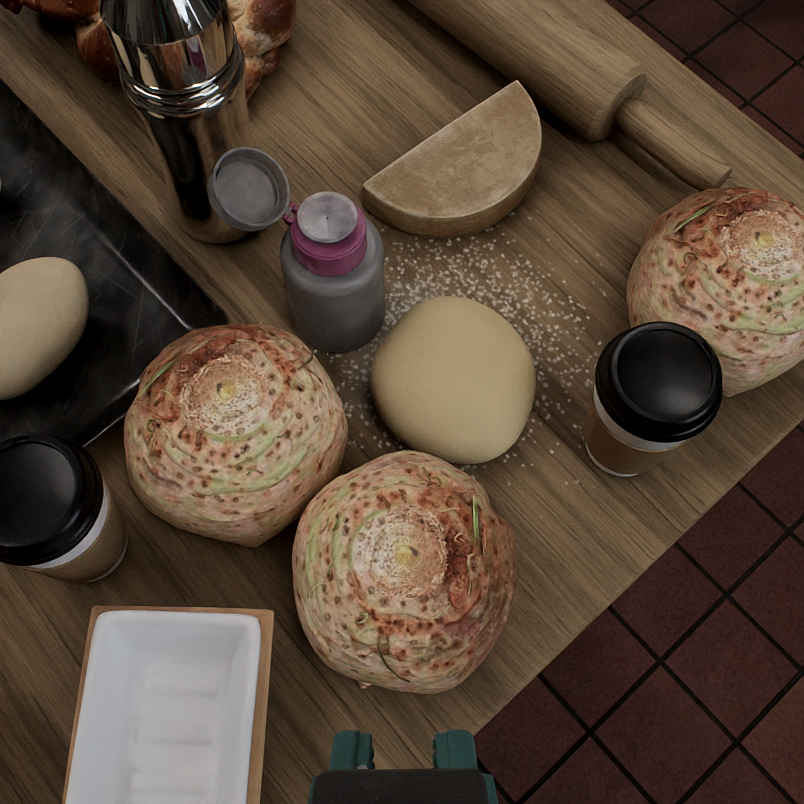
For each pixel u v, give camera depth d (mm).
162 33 463
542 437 581
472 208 615
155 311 608
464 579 448
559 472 572
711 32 1892
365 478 476
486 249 634
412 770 173
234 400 478
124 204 644
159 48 469
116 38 473
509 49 648
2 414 578
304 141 667
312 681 522
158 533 554
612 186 655
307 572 460
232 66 513
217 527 490
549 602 541
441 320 559
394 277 624
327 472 508
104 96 681
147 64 480
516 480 570
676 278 526
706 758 1352
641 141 635
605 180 657
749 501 1505
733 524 1489
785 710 1379
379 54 700
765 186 657
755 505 1502
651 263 541
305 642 530
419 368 547
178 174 571
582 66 626
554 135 672
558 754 1351
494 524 470
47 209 637
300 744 509
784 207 533
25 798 497
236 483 472
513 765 1345
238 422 474
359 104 681
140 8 455
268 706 516
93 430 569
